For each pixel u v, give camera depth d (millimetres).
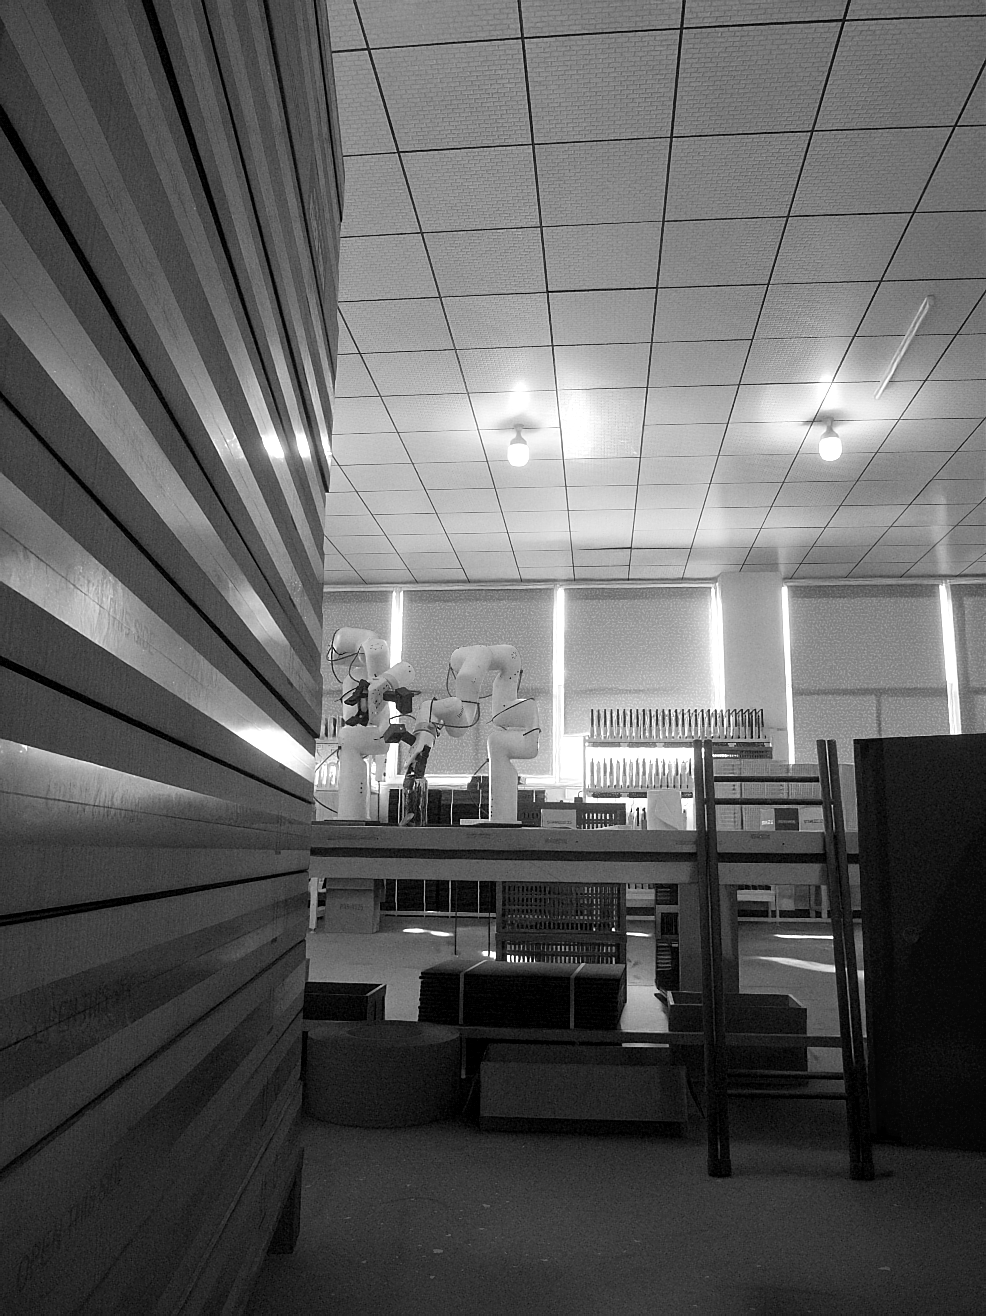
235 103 944
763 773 8042
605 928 4853
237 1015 1093
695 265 5203
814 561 10424
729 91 3979
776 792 8001
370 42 3760
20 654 485
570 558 10459
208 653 912
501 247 5079
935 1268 1564
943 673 10652
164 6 691
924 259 5088
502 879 2379
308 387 1575
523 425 7208
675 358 6197
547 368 6358
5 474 460
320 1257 1598
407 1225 1750
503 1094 2366
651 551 10167
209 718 923
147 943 716
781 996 3199
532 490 8517
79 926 568
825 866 2306
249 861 1153
